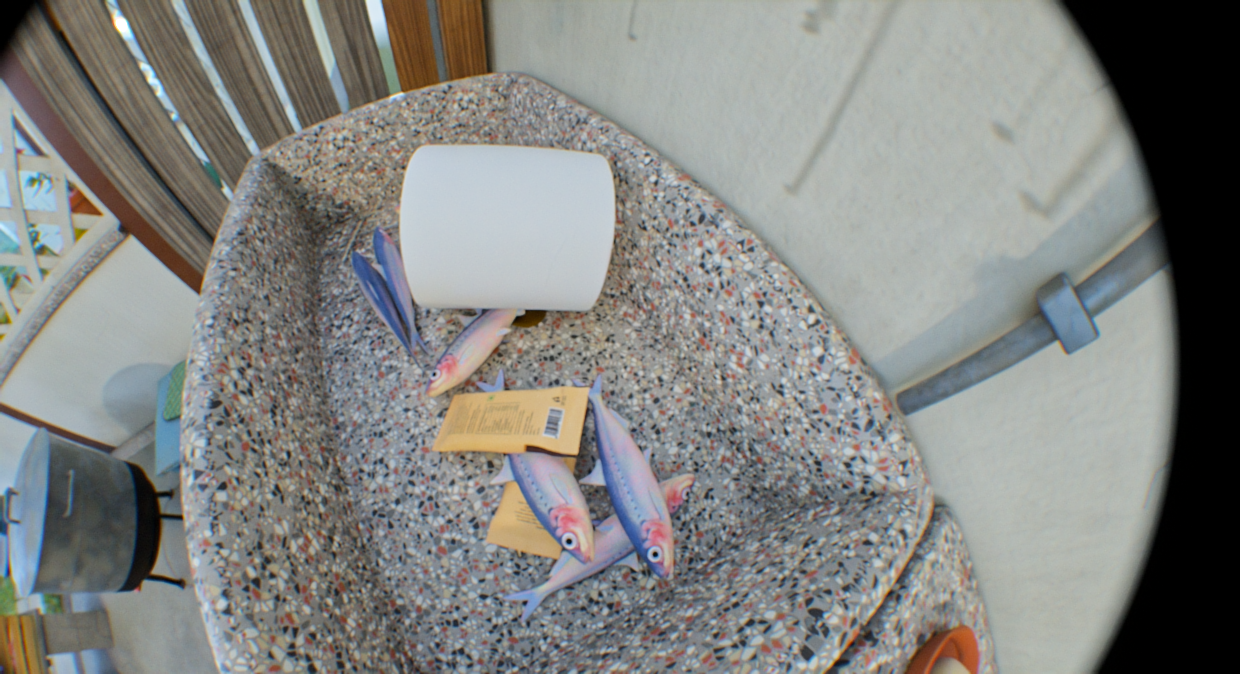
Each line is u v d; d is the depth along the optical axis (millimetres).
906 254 140
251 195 301
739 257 248
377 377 390
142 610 485
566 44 343
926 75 68
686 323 357
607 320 437
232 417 185
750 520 316
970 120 59
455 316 434
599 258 297
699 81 224
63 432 480
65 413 463
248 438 195
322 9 285
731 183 262
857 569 130
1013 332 71
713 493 333
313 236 513
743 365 294
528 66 456
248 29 239
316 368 374
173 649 458
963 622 82
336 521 269
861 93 113
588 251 291
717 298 293
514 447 283
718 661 134
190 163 351
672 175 284
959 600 93
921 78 71
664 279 360
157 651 424
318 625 162
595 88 354
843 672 95
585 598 282
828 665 97
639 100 304
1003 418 91
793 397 245
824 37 108
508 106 502
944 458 141
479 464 346
